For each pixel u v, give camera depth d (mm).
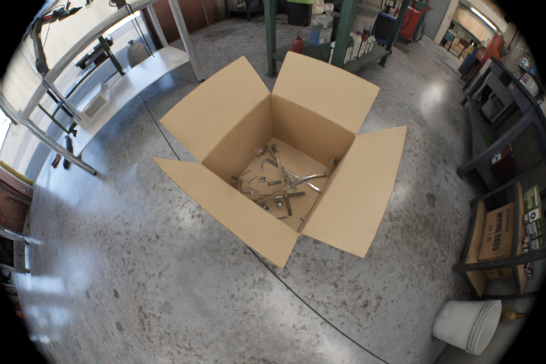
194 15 1652
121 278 609
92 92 767
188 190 306
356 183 396
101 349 345
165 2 1163
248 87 565
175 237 713
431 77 1325
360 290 596
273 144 849
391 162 347
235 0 1818
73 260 602
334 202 410
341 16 469
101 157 943
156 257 671
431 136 919
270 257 254
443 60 1820
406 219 706
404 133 365
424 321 465
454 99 1183
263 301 602
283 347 509
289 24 1735
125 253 669
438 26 2043
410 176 798
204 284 630
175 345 488
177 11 591
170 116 424
